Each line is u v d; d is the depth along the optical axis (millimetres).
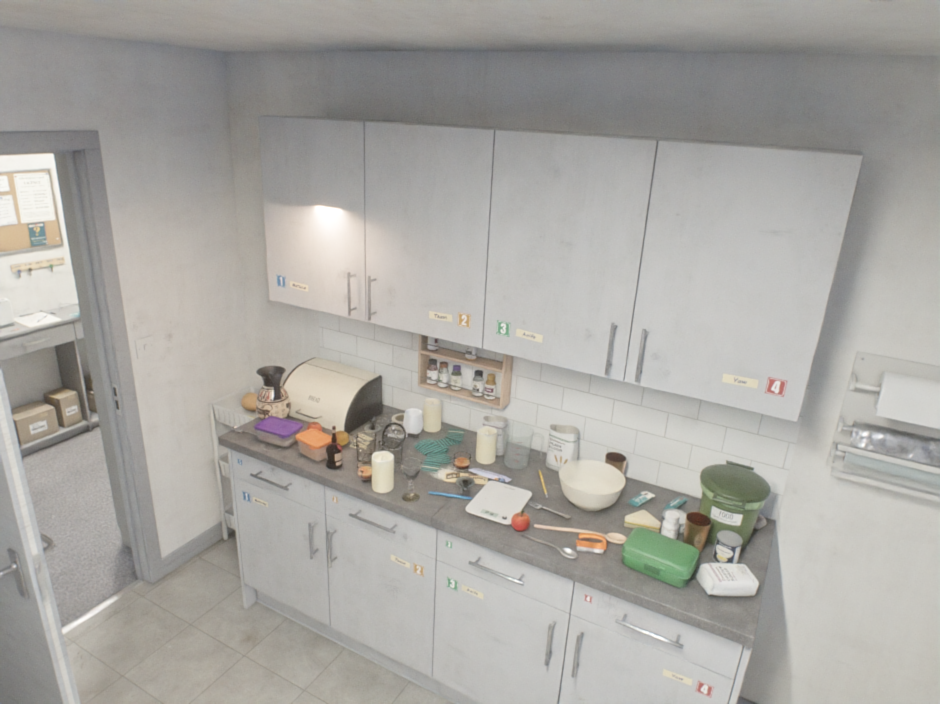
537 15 1377
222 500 3331
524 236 2031
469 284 2179
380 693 2562
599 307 1978
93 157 2406
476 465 2488
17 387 4173
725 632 1749
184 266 2882
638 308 1920
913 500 2005
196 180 2842
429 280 2253
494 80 2271
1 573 1663
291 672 2636
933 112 1705
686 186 1755
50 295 4284
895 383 1842
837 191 1586
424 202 2171
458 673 2379
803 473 2147
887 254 1851
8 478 1581
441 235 2177
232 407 3244
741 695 2506
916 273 1830
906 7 1055
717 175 1709
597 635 2014
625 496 2331
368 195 2274
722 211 1729
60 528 3431
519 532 2103
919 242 1805
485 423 2541
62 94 2275
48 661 1804
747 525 2024
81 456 4125
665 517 2085
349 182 2298
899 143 1761
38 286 4203
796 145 1883
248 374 3368
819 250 1643
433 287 2254
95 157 2413
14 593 1778
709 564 1891
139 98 2530
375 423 2778
